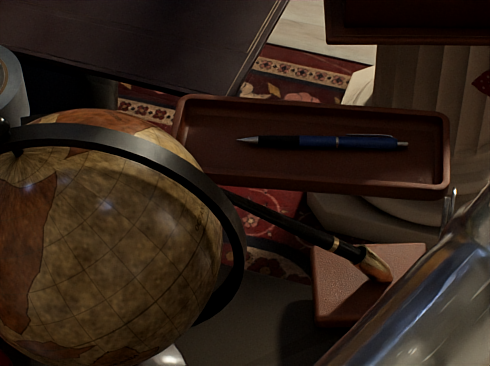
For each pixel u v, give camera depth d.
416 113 0.939
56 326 0.596
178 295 0.612
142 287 0.595
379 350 0.509
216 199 0.614
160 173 0.610
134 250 0.589
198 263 0.619
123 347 0.612
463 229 0.566
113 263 0.586
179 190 0.614
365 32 1.025
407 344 0.510
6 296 0.598
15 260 0.589
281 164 0.922
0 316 0.610
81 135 0.590
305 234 0.781
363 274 0.831
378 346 0.512
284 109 0.954
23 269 0.588
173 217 0.605
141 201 0.595
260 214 0.765
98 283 0.586
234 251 0.641
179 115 0.943
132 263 0.589
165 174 0.599
